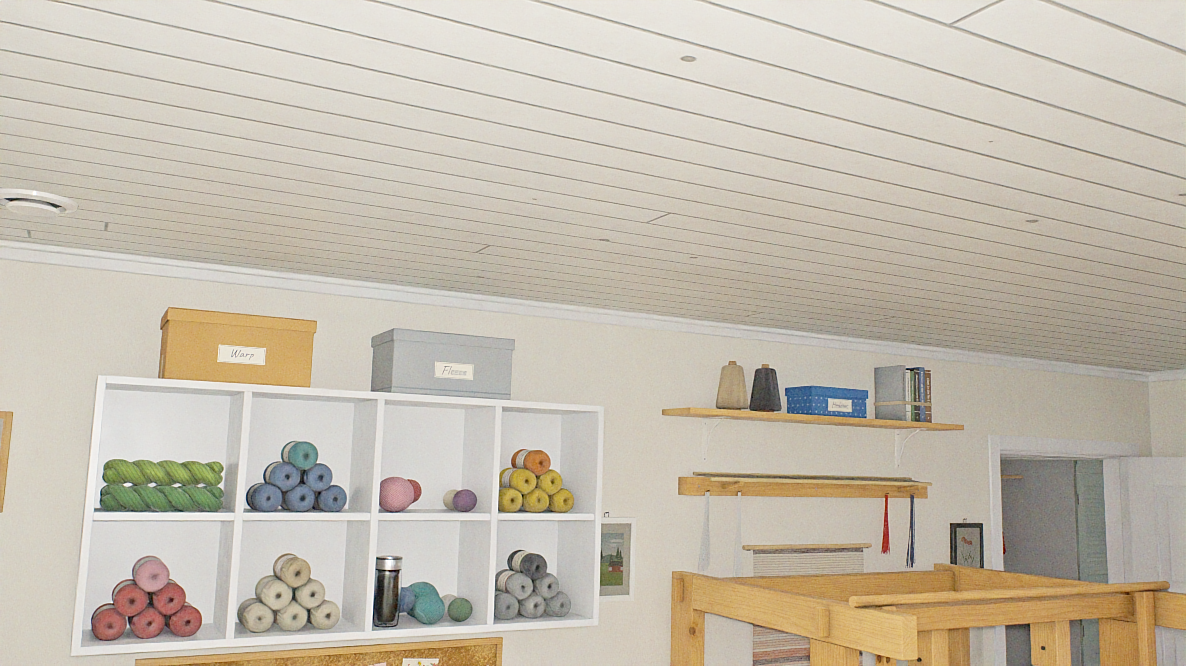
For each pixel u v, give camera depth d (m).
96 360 2.432
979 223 1.944
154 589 2.248
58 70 1.297
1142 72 1.209
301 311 2.685
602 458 2.787
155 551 2.434
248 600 2.445
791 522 3.410
